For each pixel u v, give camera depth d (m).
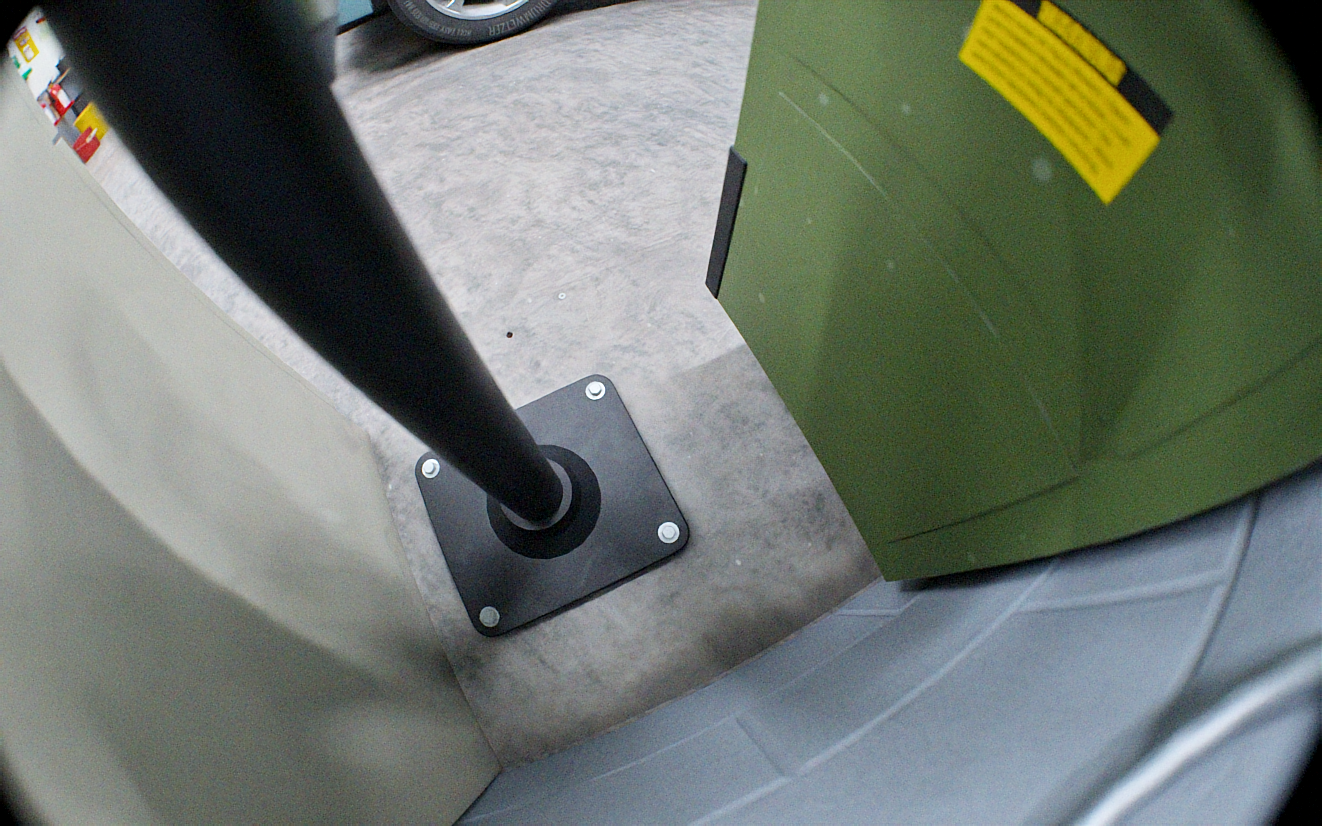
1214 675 0.070
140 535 0.202
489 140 0.999
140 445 0.229
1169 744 0.060
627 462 0.727
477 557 0.678
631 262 0.872
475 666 0.645
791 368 0.556
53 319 0.140
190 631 0.216
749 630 0.668
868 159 0.294
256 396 0.439
